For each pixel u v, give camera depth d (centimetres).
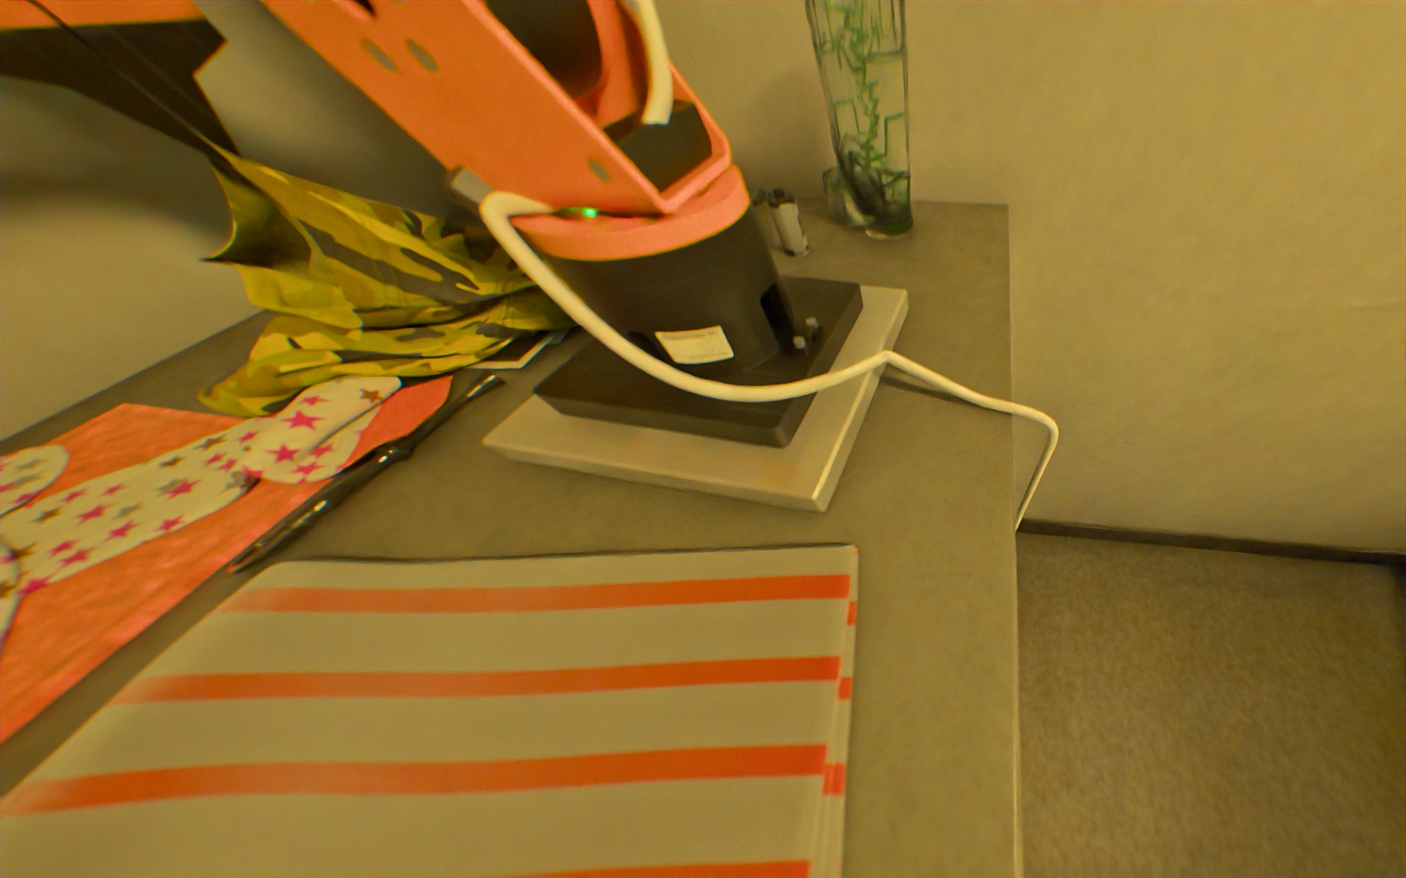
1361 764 83.4
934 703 13.4
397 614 14.3
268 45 27.0
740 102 35.6
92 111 21.8
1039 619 101.0
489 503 18.1
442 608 14.6
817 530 17.3
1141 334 52.8
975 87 33.1
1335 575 108.3
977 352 24.8
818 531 17.3
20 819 10.2
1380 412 60.8
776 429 16.8
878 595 15.6
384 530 17.3
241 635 13.1
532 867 10.6
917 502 18.2
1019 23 29.8
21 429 20.8
